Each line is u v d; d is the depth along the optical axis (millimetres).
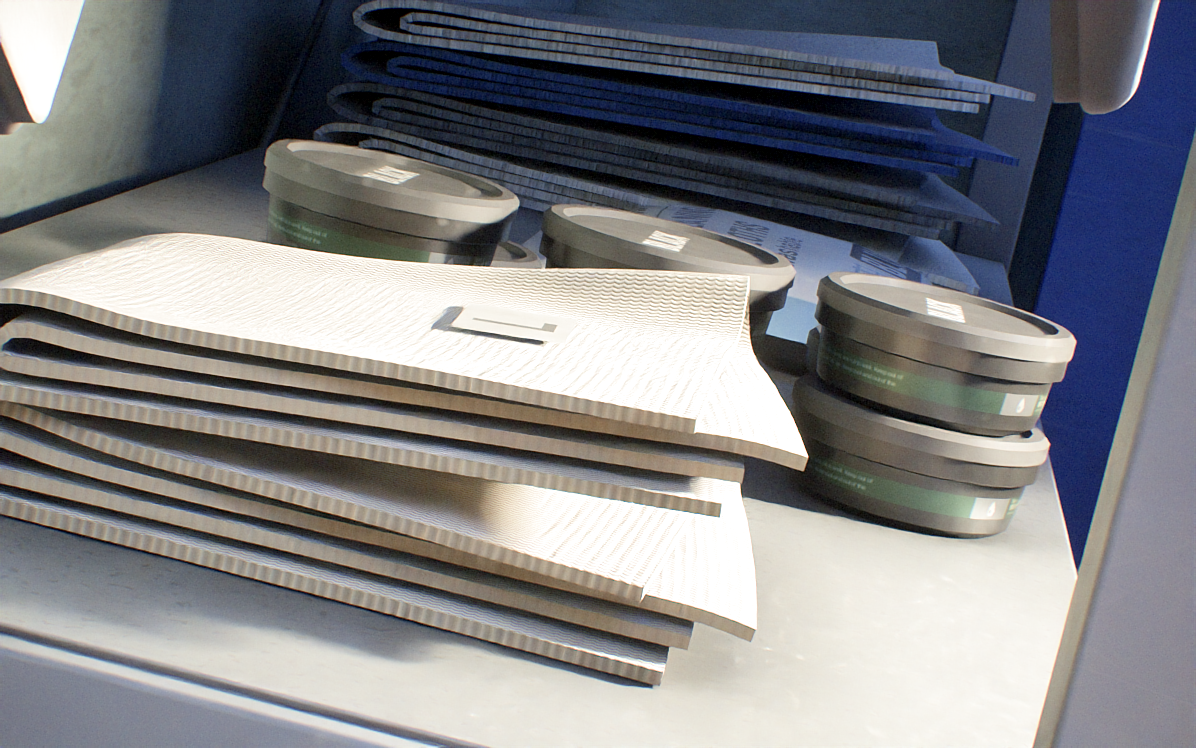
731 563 737
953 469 896
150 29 1285
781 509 894
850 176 1501
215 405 692
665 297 823
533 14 1625
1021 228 2833
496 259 1034
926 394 896
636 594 666
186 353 679
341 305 763
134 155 1311
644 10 2933
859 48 1641
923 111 1632
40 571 648
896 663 742
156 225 1150
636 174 1453
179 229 1153
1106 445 2417
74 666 596
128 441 683
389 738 596
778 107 1465
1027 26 1699
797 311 1136
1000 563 890
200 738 595
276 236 928
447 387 669
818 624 763
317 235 913
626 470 689
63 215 1123
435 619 675
